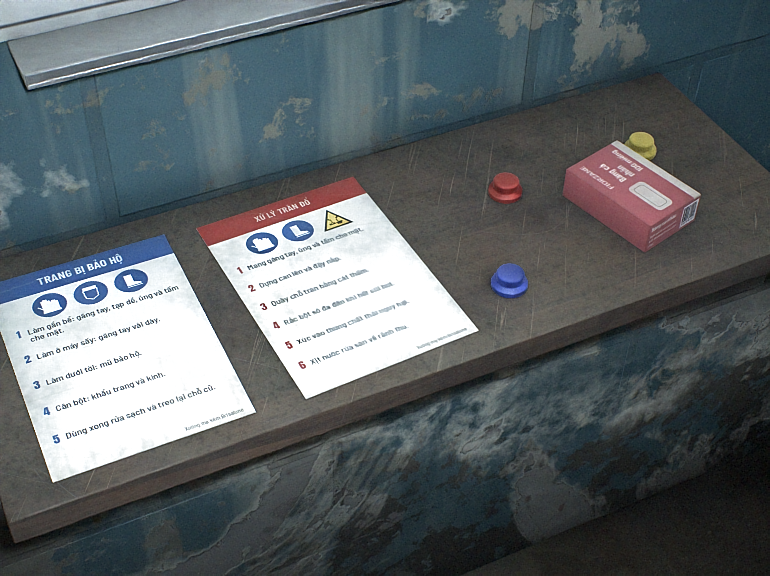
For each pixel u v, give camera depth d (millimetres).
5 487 826
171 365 906
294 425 874
